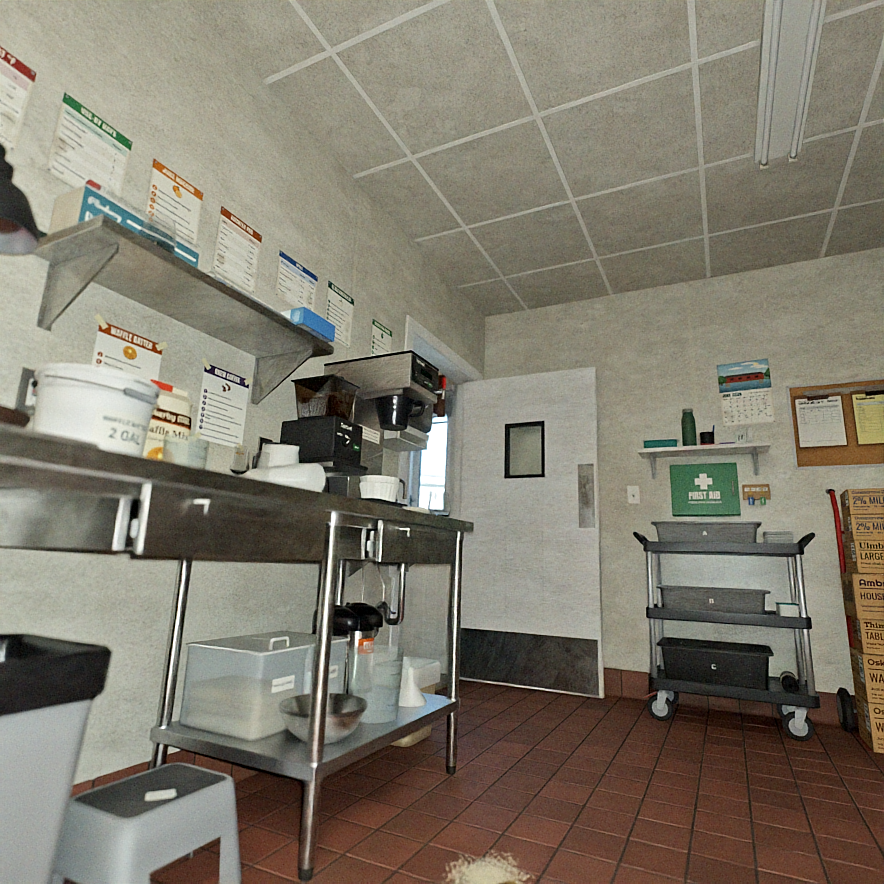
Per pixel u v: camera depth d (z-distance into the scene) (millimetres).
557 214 3003
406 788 1853
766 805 1820
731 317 3481
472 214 3029
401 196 2900
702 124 2366
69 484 883
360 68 2154
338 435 2030
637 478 3526
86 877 1070
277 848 1443
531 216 3028
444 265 3557
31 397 1394
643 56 2062
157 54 1795
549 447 3643
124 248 1376
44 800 921
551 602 3425
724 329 3485
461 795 1812
